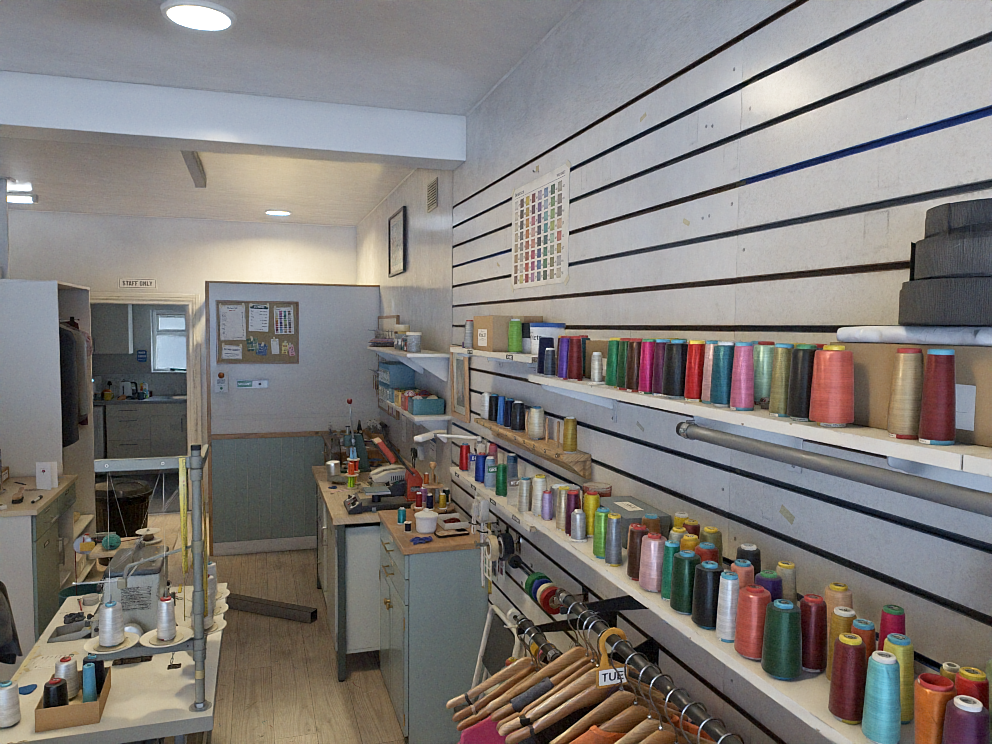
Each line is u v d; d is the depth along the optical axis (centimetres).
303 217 697.2
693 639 130.2
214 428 588.1
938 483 84.0
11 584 374.2
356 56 278.5
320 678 390.0
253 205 629.7
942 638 110.6
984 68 103.3
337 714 354.1
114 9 238.8
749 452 115.7
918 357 91.7
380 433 583.9
